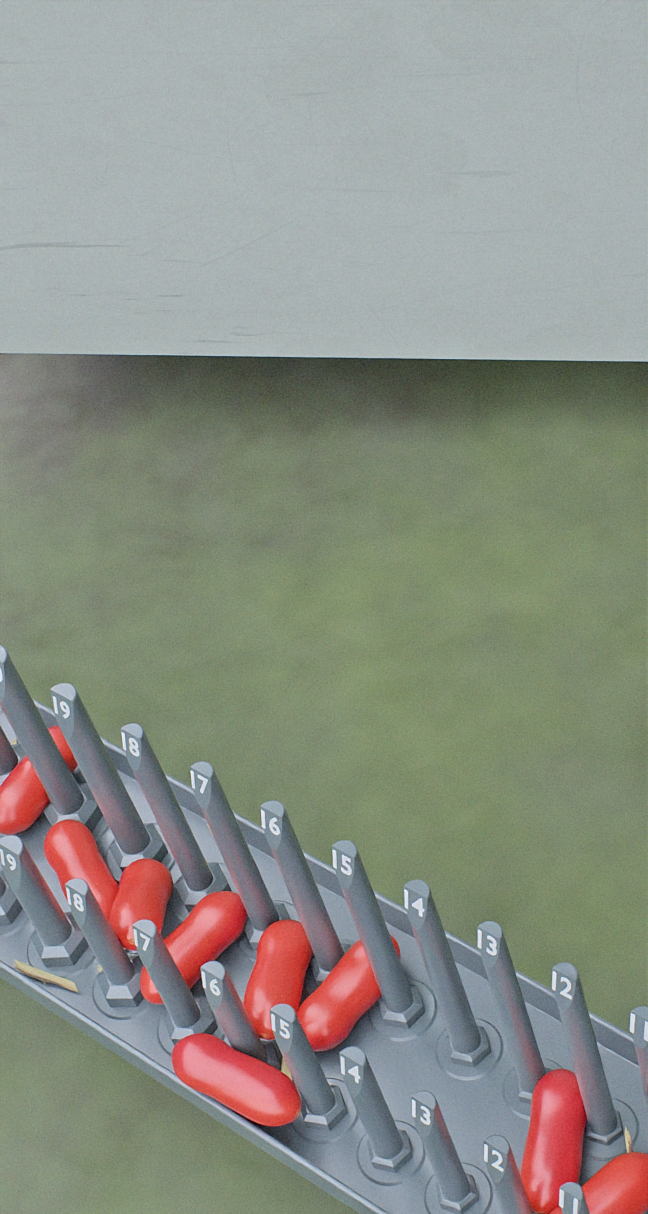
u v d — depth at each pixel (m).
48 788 0.849
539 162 0.896
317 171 0.923
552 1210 0.720
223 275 0.982
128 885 0.818
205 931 0.806
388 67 0.872
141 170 0.941
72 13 0.881
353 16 0.856
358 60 0.873
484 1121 0.759
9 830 0.861
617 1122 0.744
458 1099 0.766
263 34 0.871
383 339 0.994
